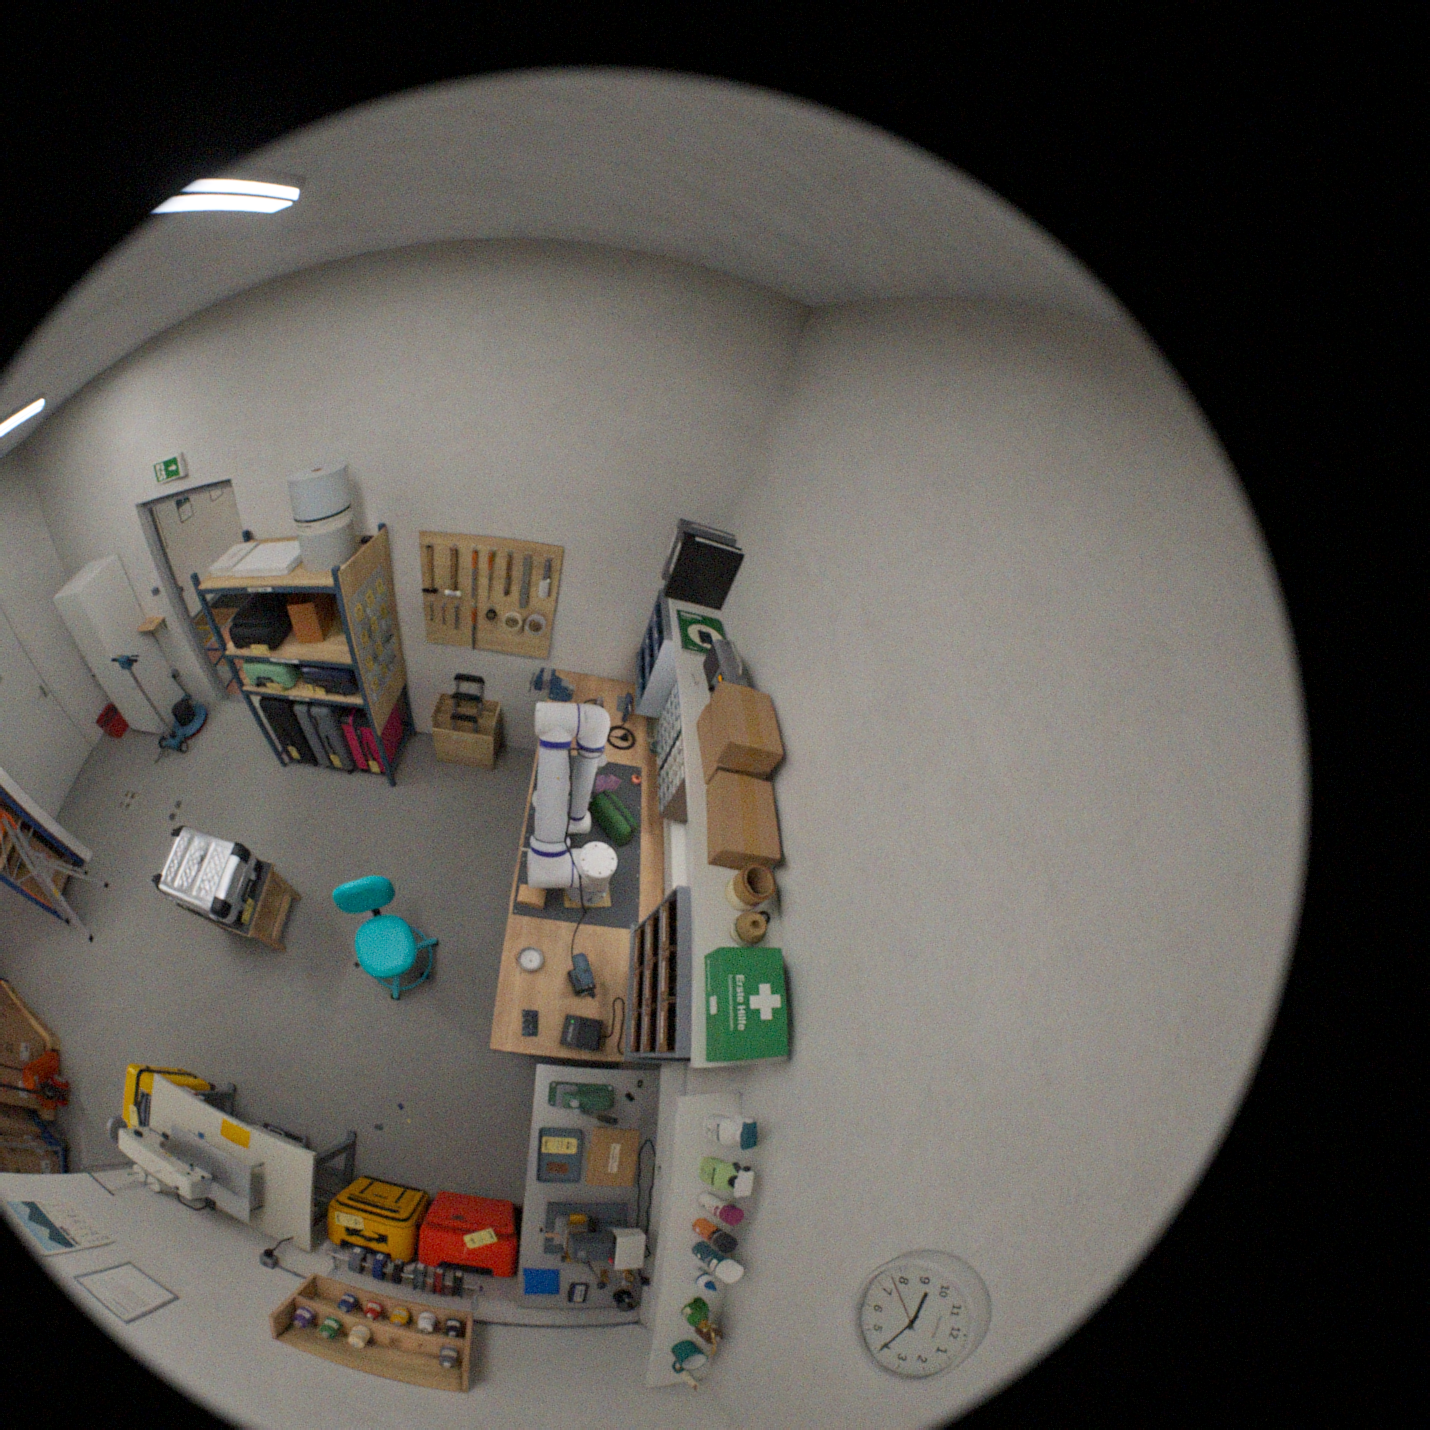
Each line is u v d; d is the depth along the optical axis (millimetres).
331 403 1261
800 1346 287
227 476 1439
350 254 573
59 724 1900
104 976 1588
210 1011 1839
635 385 1304
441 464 1636
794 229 297
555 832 1631
